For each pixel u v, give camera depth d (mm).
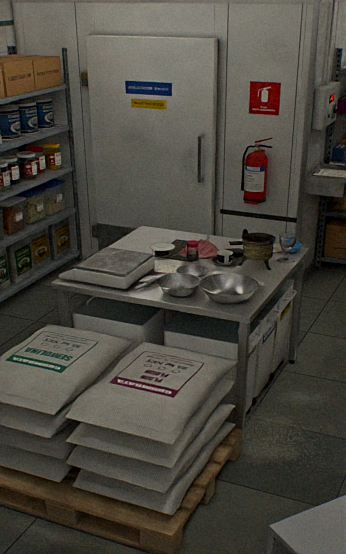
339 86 5246
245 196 4947
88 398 2897
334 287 5380
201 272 3642
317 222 5498
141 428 2755
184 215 5298
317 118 4711
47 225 5334
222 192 5176
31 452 3172
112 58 4963
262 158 4789
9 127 4851
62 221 5615
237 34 4623
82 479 3048
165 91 4916
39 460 3139
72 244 5944
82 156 5516
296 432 3693
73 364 3133
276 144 4852
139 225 5498
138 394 2891
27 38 5247
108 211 5554
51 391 2954
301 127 4731
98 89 5114
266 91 4712
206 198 5161
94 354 3218
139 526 2900
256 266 3764
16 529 3067
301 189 4921
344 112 5169
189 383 2974
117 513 2966
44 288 5413
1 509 3182
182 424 2790
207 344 3453
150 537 2904
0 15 5098
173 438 2722
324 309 5032
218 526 3072
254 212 5146
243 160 4880
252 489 3289
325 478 3356
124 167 5319
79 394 3068
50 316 4970
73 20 5037
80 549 2957
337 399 3974
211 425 3173
